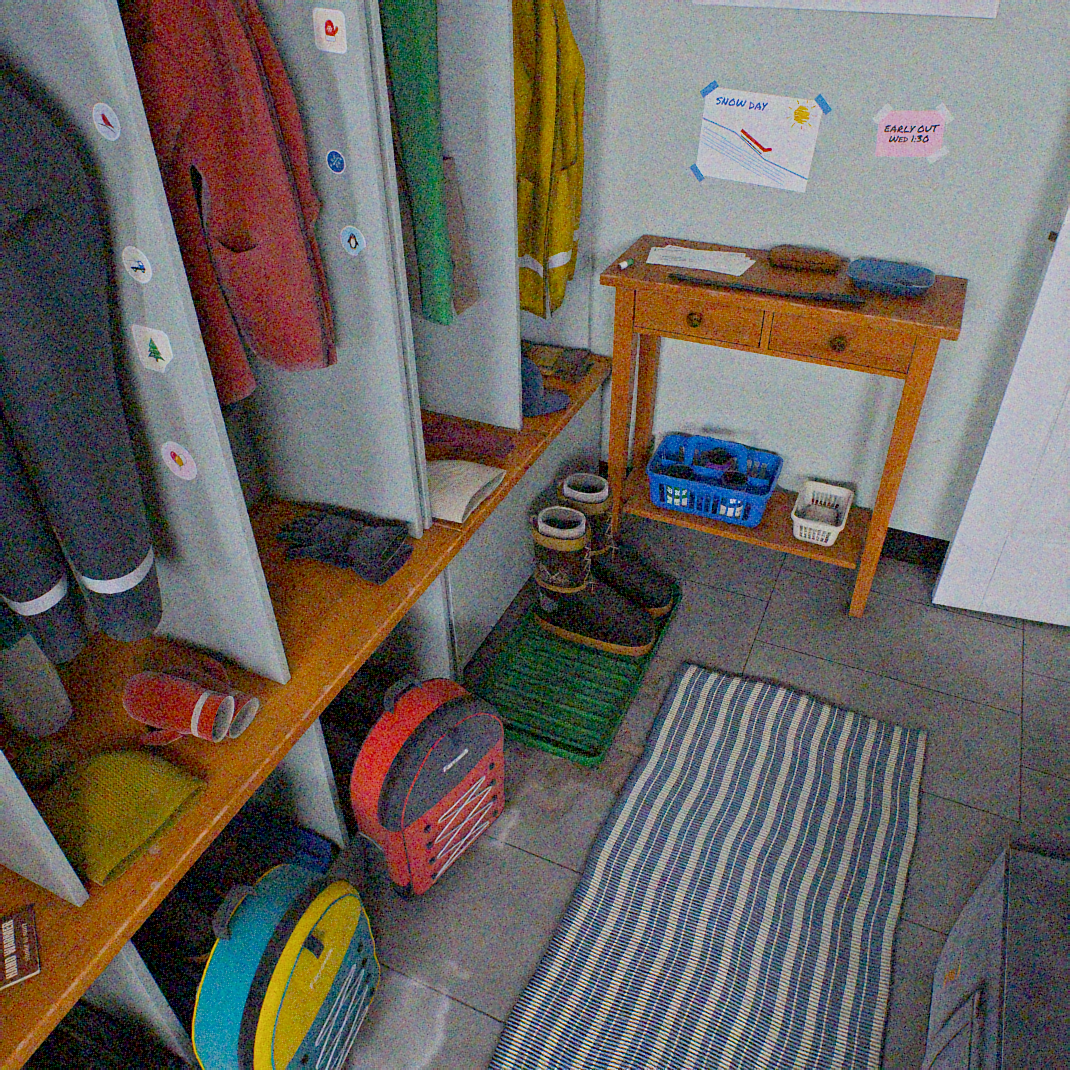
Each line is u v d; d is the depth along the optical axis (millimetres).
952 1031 1151
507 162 1710
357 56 1220
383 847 1499
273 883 1227
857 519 2262
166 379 1118
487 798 1628
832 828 1700
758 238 2055
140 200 964
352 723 1886
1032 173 1748
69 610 1055
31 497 983
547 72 1749
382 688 1909
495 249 1830
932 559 2330
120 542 1045
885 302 1791
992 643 2115
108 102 906
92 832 1172
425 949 1524
